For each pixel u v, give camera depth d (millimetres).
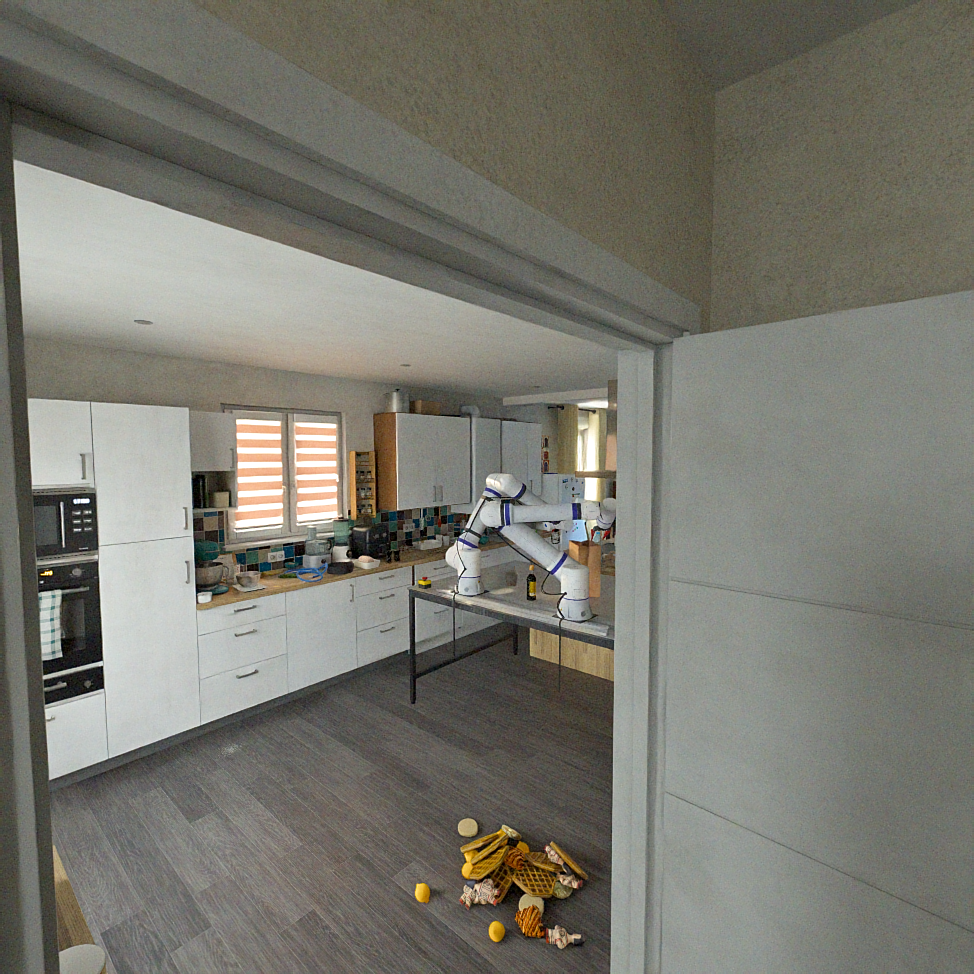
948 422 660
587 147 684
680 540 906
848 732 749
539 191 609
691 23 865
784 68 950
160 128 324
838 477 743
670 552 919
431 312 2603
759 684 828
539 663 4614
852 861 753
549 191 624
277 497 4344
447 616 5041
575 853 2411
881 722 722
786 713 804
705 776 895
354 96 419
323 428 4641
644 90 800
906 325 683
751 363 814
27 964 287
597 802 2765
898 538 700
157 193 404
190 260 1902
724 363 842
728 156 1019
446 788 2885
